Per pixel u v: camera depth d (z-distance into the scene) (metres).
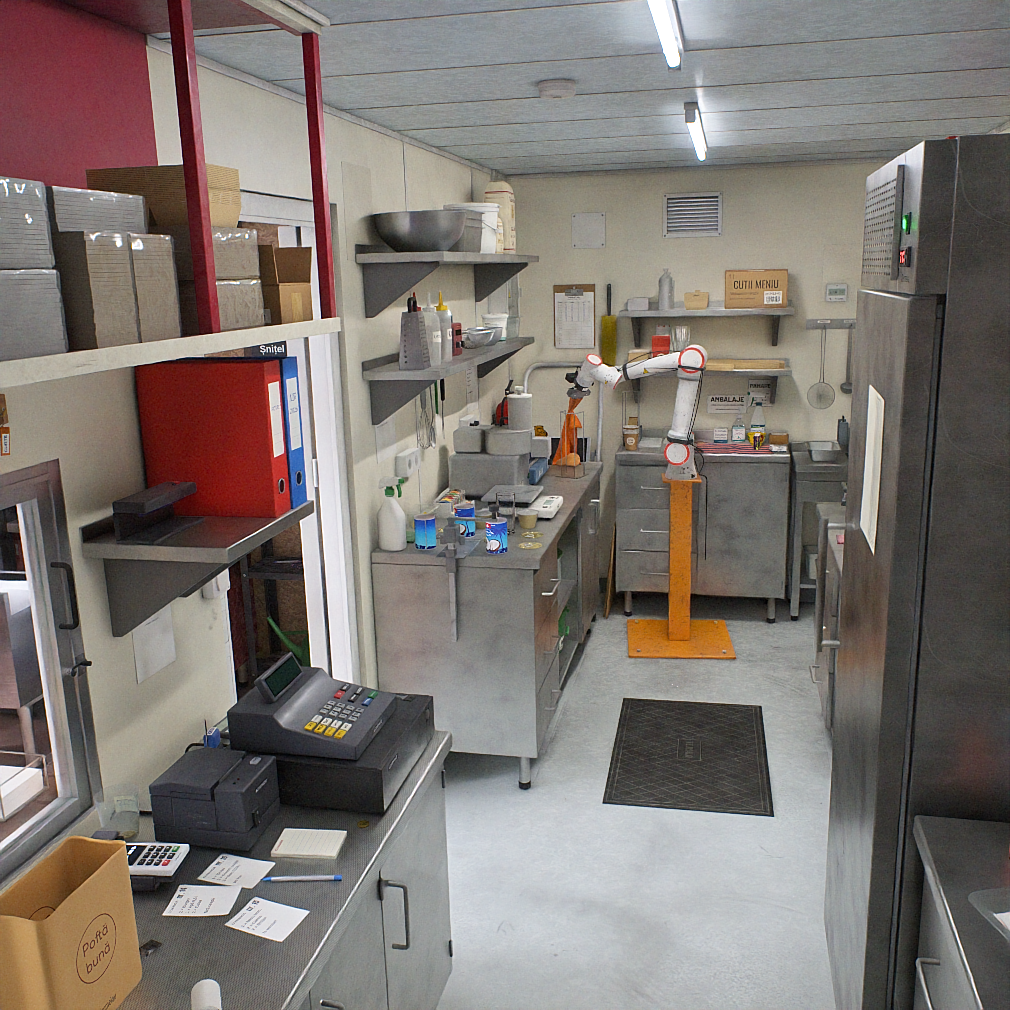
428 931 2.220
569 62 2.449
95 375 1.926
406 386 3.360
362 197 3.281
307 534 3.295
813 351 5.158
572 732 3.997
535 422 5.562
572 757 3.792
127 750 2.061
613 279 5.290
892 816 1.816
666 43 2.009
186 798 1.817
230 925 1.611
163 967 1.521
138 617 1.978
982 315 1.588
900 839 1.833
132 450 2.052
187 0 1.505
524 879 3.041
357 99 2.889
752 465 4.940
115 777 2.023
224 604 2.490
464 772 3.700
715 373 5.007
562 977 2.616
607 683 4.459
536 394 5.523
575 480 4.509
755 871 3.050
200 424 2.033
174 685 2.232
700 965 2.647
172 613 2.216
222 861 1.791
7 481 1.701
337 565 3.293
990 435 1.627
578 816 3.383
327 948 1.579
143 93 2.058
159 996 1.459
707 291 5.202
